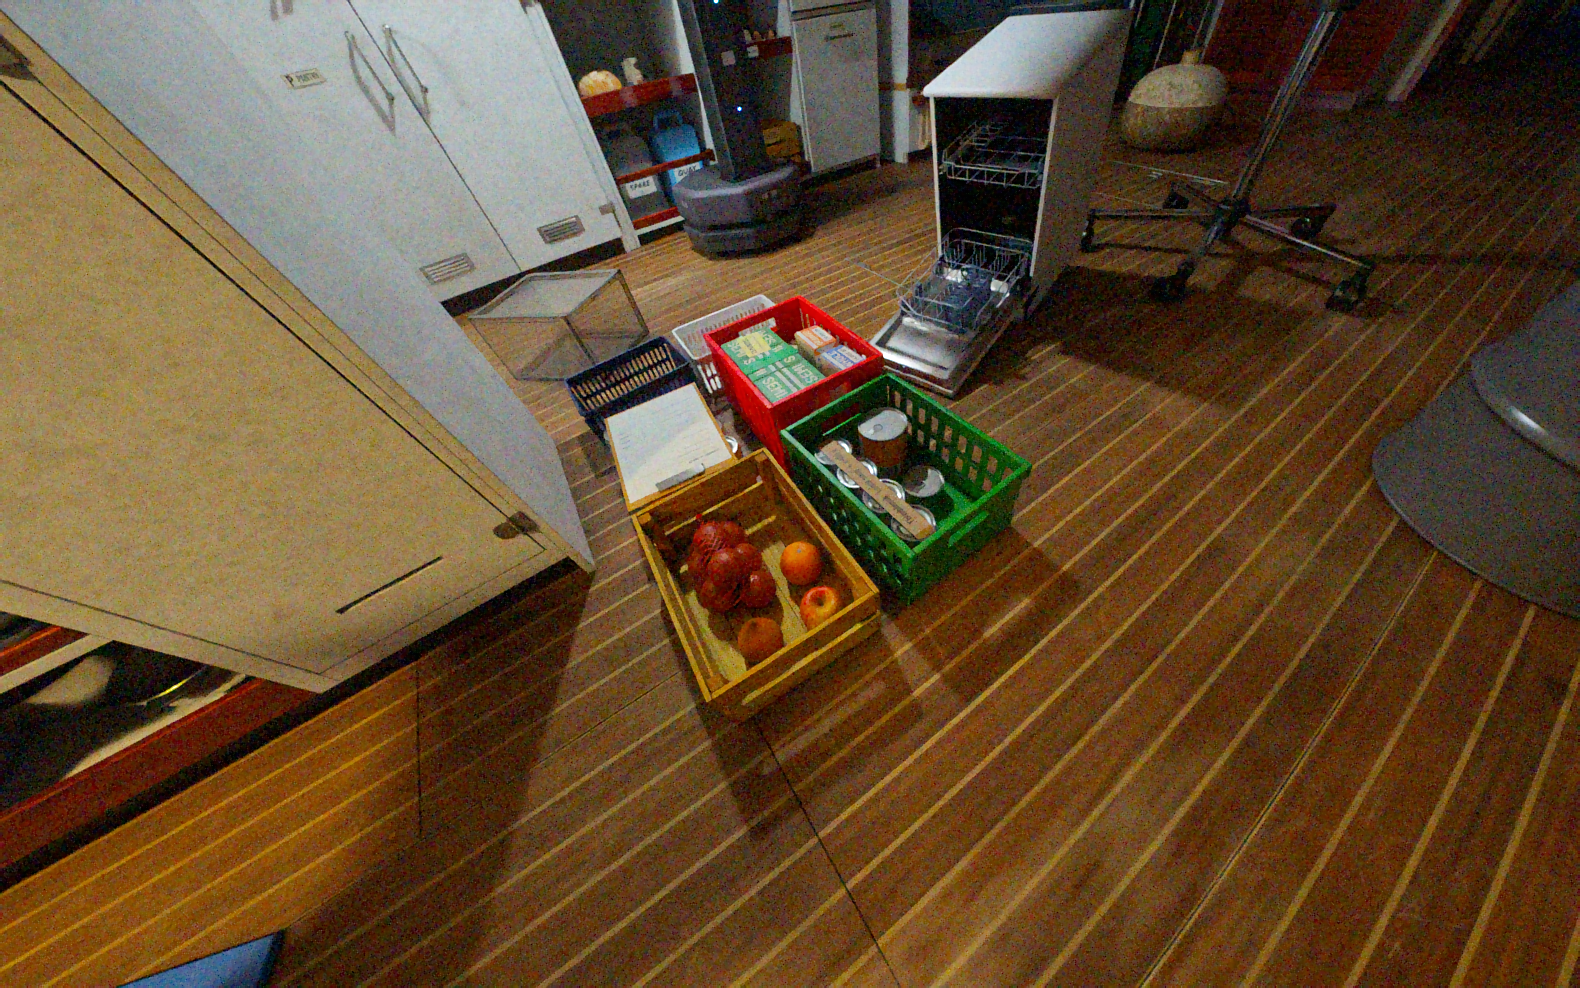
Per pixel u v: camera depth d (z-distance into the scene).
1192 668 0.620
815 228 1.890
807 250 1.738
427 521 0.604
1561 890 0.427
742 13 1.987
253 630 0.551
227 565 0.494
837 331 0.964
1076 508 0.821
